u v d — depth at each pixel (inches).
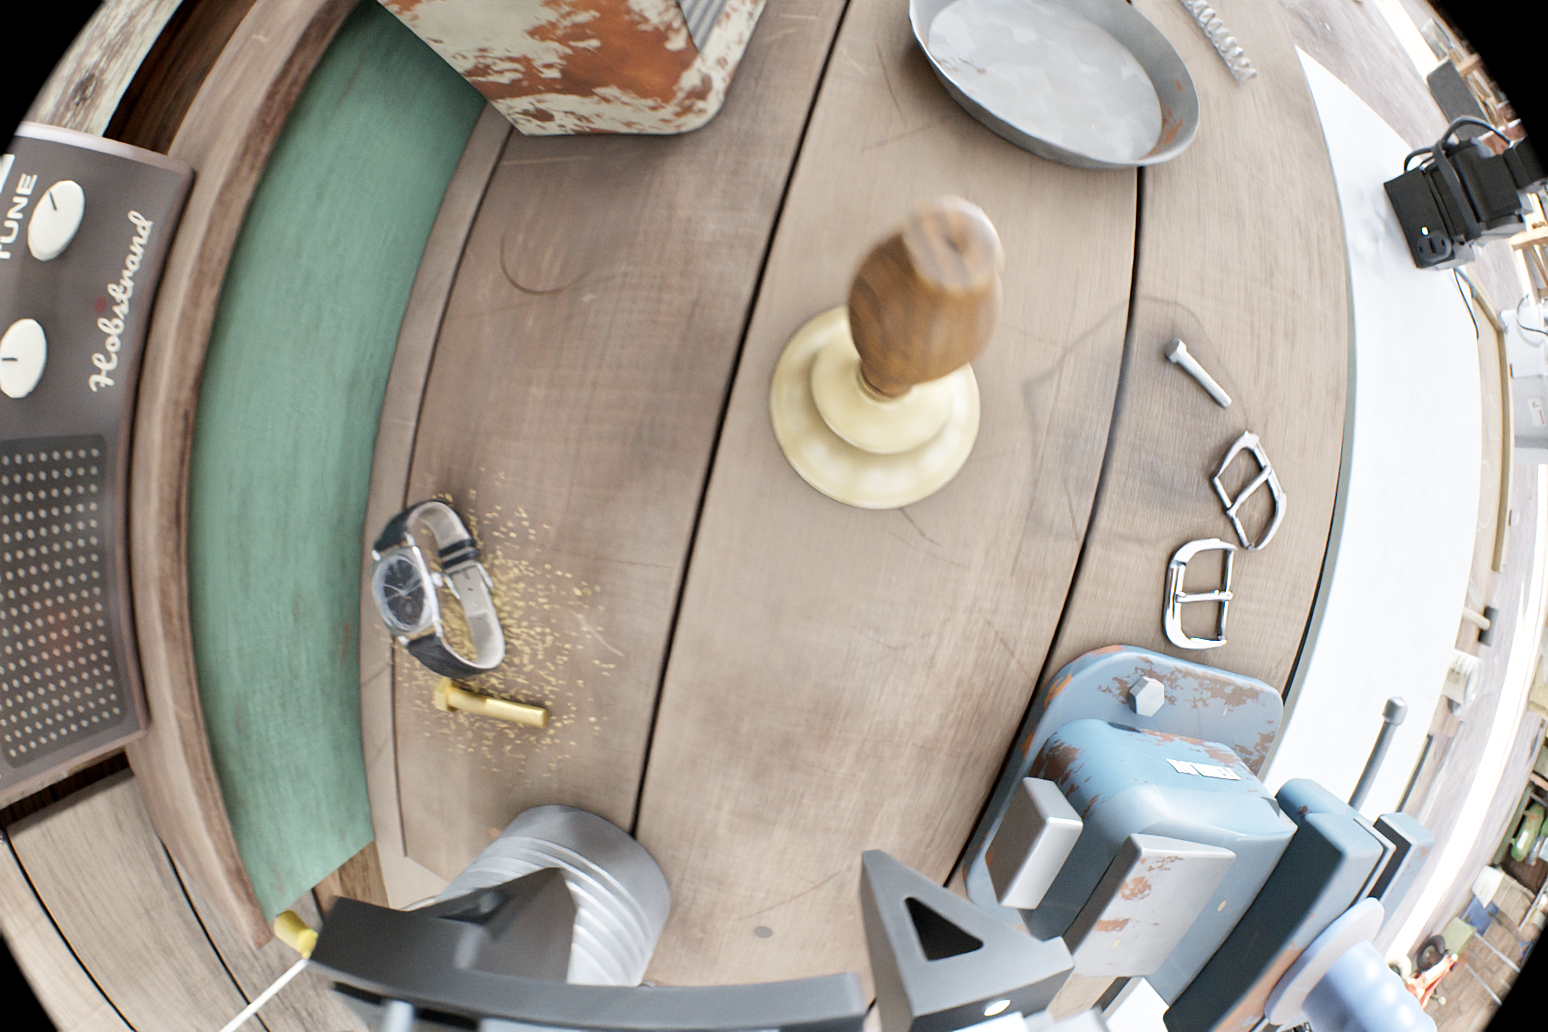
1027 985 2.82
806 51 7.78
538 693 9.94
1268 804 5.61
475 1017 1.99
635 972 7.78
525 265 8.99
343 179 6.25
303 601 8.52
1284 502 7.42
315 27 3.41
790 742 9.38
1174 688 7.74
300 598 8.42
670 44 5.79
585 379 9.09
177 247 3.86
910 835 9.33
